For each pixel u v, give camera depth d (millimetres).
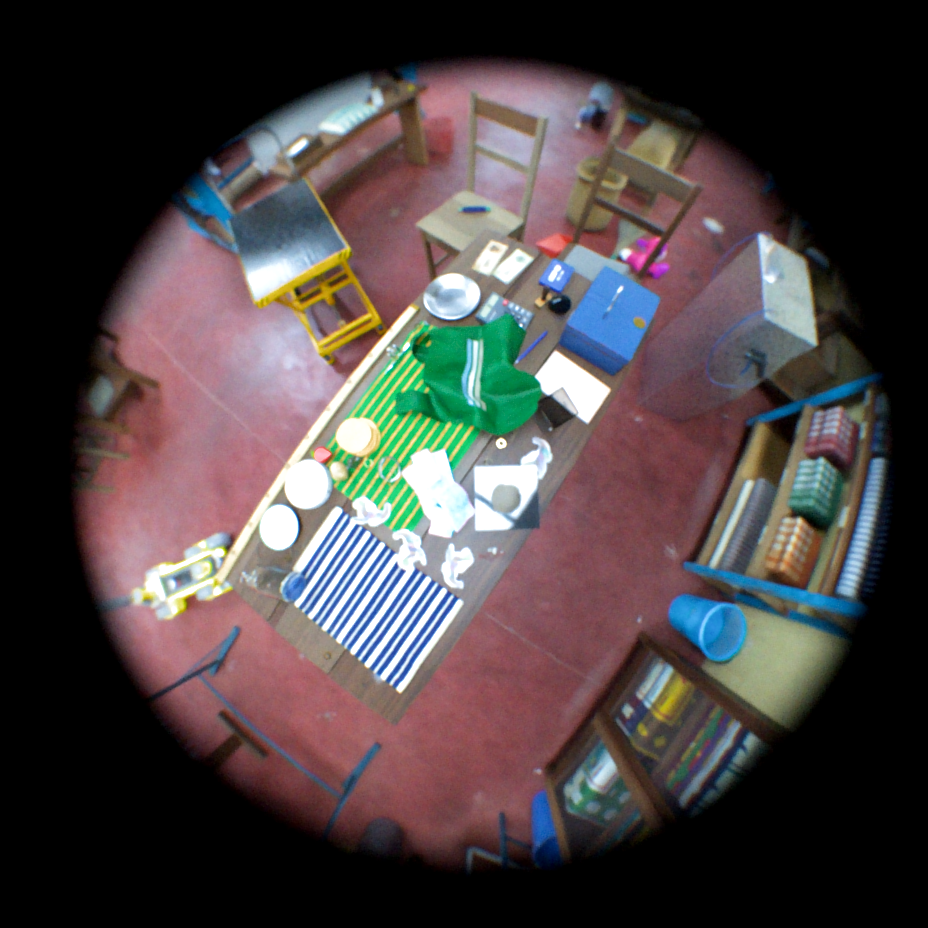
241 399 1513
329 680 1260
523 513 528
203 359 1565
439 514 648
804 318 685
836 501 884
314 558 635
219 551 1260
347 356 1551
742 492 1261
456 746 1207
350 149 1917
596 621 1315
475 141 1000
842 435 907
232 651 1272
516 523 525
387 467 673
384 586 627
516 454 682
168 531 1378
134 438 1477
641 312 651
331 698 1243
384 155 1886
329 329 1584
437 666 600
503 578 1353
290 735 1200
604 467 1444
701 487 1425
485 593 628
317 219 976
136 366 1570
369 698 584
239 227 985
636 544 1378
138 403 1520
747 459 1329
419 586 627
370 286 1634
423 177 1821
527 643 1300
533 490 535
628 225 1739
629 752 862
